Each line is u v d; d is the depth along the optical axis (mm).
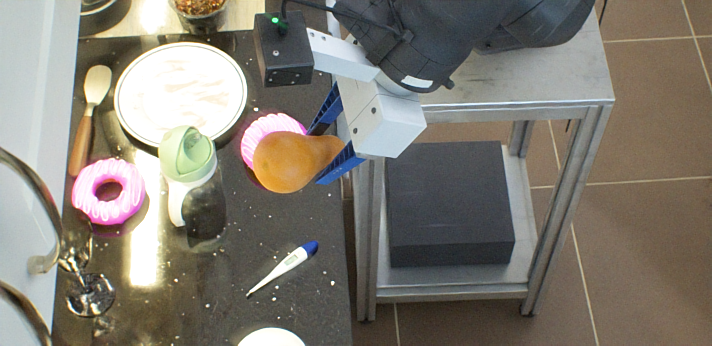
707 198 2580
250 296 1413
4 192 752
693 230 2529
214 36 1663
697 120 2710
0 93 783
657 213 2554
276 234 1467
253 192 1504
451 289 2280
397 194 2280
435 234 2227
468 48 984
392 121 1014
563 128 2691
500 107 1706
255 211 1487
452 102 1696
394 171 2313
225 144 1549
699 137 2681
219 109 1574
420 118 1037
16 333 762
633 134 2683
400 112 1025
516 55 1751
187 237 1462
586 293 2435
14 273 765
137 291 1415
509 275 2288
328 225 1476
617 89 2763
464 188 2291
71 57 1000
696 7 2925
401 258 2260
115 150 1541
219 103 1583
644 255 2490
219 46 1652
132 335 1380
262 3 1700
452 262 2287
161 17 1681
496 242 2220
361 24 1000
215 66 1614
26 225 806
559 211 1997
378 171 1849
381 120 1012
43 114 879
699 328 2388
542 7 1005
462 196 2280
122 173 1476
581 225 2533
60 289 1415
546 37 1022
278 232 1468
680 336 2376
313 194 1504
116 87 1584
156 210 1485
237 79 1598
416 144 2354
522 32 1031
